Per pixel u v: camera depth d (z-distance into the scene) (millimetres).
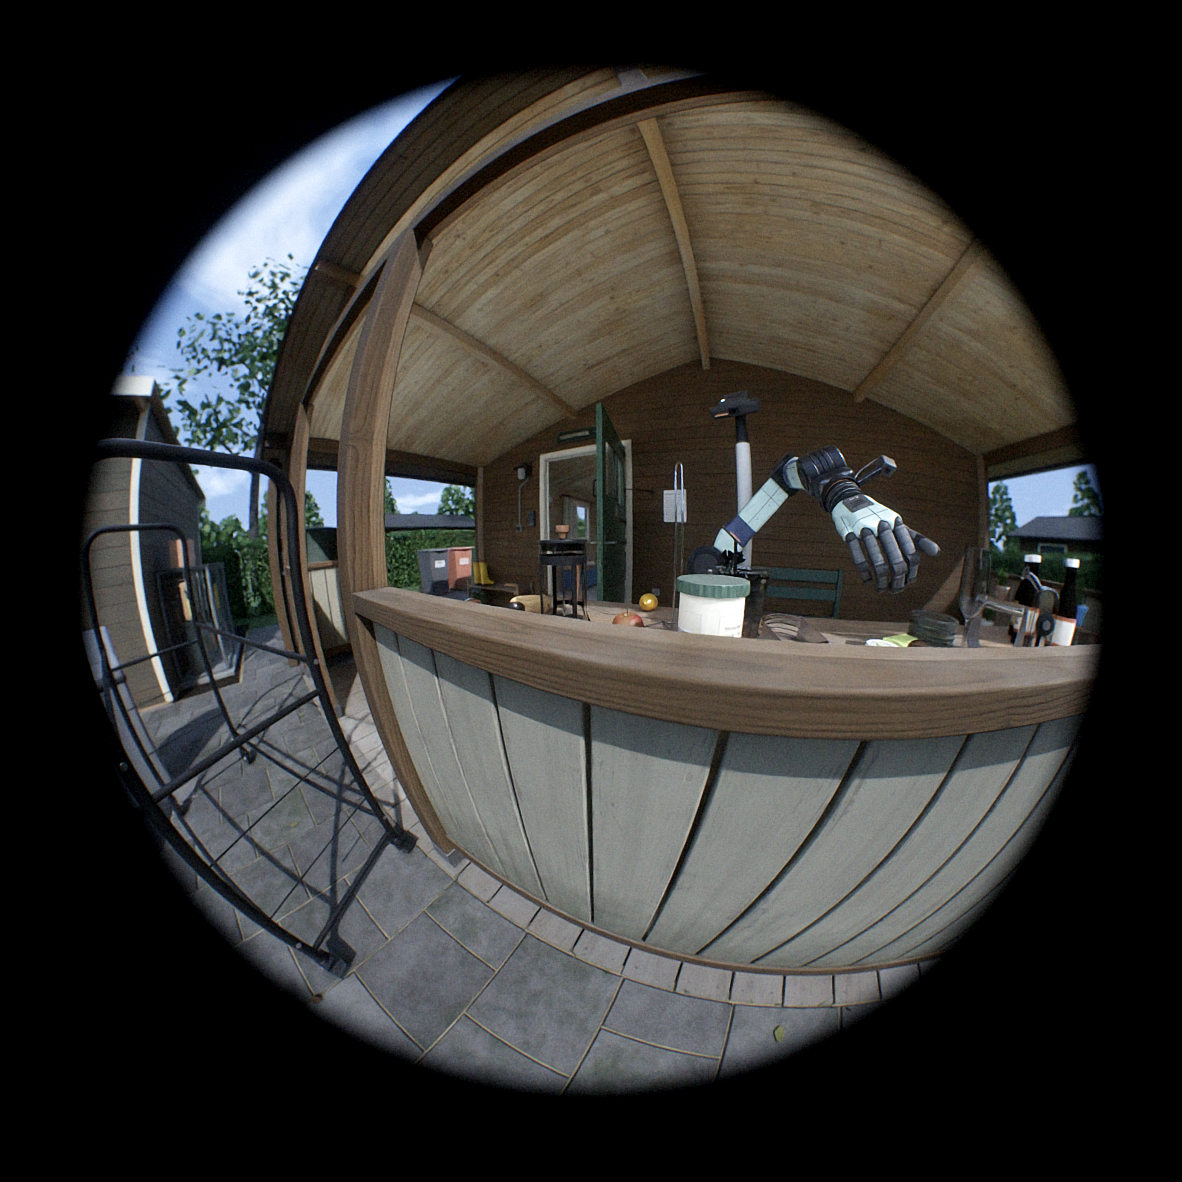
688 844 420
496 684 290
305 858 349
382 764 940
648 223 722
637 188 513
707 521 2284
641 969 271
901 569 179
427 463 2580
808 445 1774
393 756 483
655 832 227
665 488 2403
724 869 194
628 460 2500
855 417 1512
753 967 170
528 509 3102
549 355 1730
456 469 2962
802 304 942
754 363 1811
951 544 1205
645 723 215
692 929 227
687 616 330
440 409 1940
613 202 592
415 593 421
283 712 332
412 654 380
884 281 445
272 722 297
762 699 139
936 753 95
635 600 2686
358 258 485
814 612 1948
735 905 190
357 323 543
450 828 519
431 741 415
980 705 61
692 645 209
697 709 158
